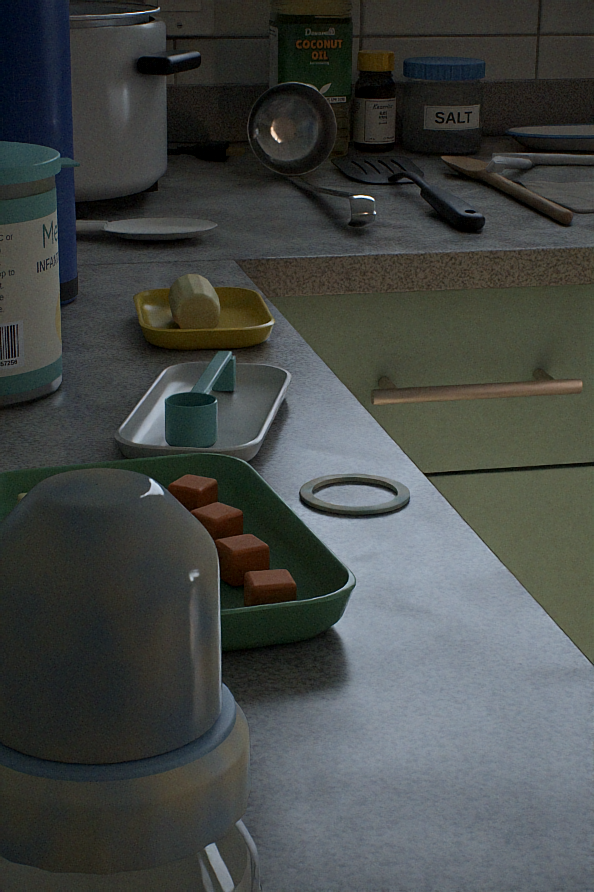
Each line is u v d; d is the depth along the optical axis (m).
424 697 0.563
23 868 0.377
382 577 0.661
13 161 0.848
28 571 0.312
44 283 0.868
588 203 1.444
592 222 1.375
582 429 1.375
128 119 1.369
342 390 0.907
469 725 0.545
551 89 1.848
